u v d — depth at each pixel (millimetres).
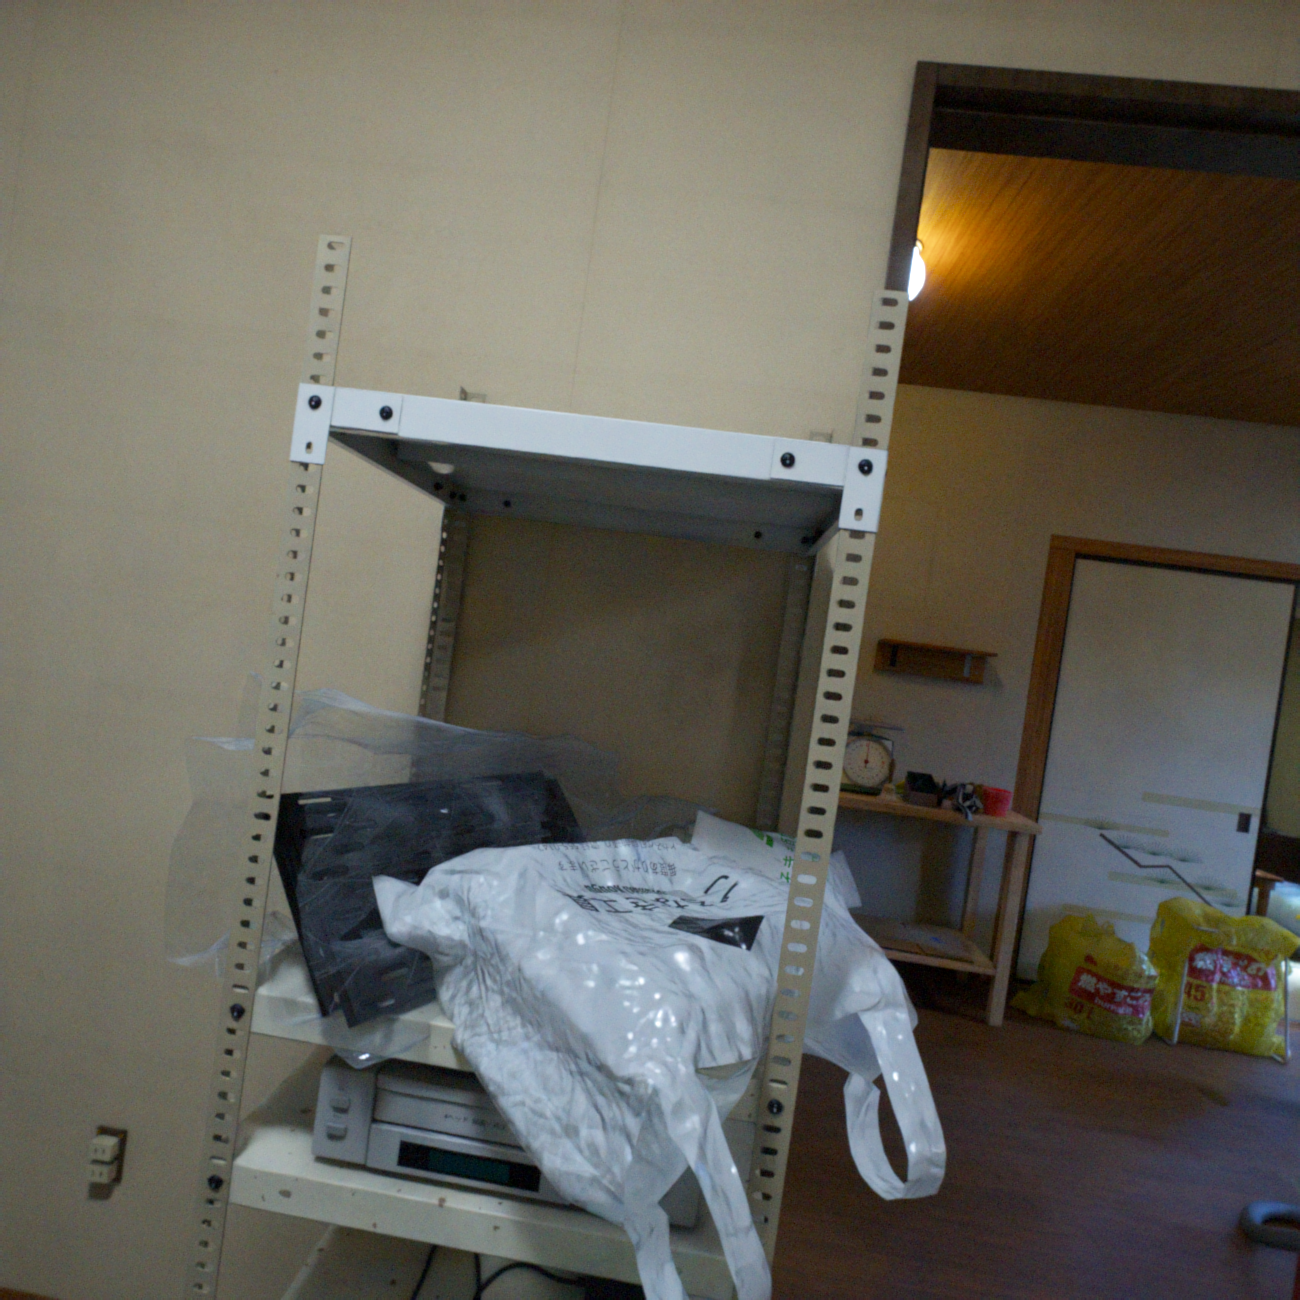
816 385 1199
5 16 1296
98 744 1292
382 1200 768
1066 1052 2892
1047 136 1249
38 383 1296
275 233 1263
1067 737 3506
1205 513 3421
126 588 1286
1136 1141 2354
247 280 1267
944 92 1187
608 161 1221
